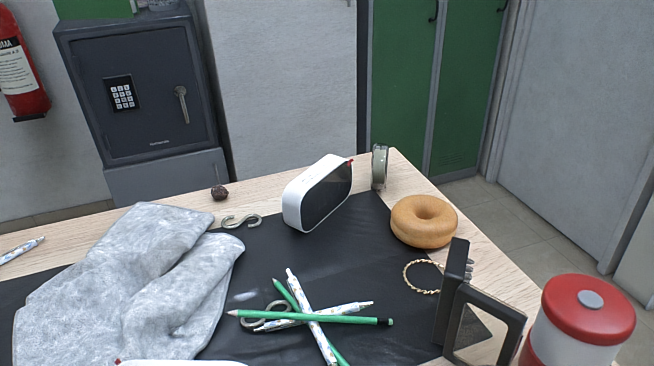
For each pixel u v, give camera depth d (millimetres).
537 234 1937
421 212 621
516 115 2031
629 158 1546
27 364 463
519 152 2068
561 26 1690
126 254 539
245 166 1781
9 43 1565
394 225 600
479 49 1910
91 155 2024
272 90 1648
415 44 1789
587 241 1805
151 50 1497
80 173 2050
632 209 1537
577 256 1815
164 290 494
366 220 652
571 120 1744
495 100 2107
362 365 454
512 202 2137
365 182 737
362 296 530
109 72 1488
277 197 712
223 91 1585
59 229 666
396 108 1924
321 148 1862
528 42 1864
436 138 2096
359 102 1935
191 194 729
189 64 1564
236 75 1571
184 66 1562
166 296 488
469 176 2330
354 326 495
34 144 1913
